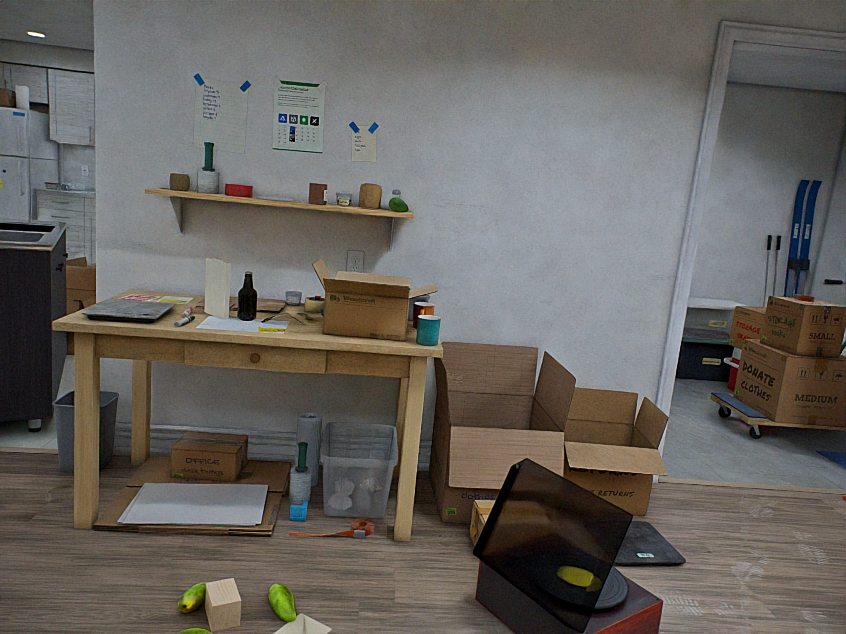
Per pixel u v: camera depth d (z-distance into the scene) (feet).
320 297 9.068
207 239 9.469
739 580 8.108
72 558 7.282
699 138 9.709
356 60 9.154
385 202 9.551
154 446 9.944
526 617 6.500
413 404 7.860
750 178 18.027
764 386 13.516
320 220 9.533
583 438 10.311
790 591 7.993
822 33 9.497
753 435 13.285
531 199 9.698
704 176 9.788
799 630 7.260
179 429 9.924
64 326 7.259
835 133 17.962
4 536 7.591
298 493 8.827
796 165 18.051
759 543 9.076
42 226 13.097
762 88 17.588
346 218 9.554
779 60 14.746
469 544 8.285
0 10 17.706
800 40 9.516
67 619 6.340
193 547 7.674
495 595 6.855
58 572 7.024
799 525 9.739
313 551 7.807
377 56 9.164
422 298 8.992
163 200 9.323
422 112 9.350
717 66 9.483
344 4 9.008
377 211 8.856
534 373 10.086
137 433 9.495
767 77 16.589
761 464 11.985
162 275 9.520
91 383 7.531
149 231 9.390
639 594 6.640
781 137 17.875
